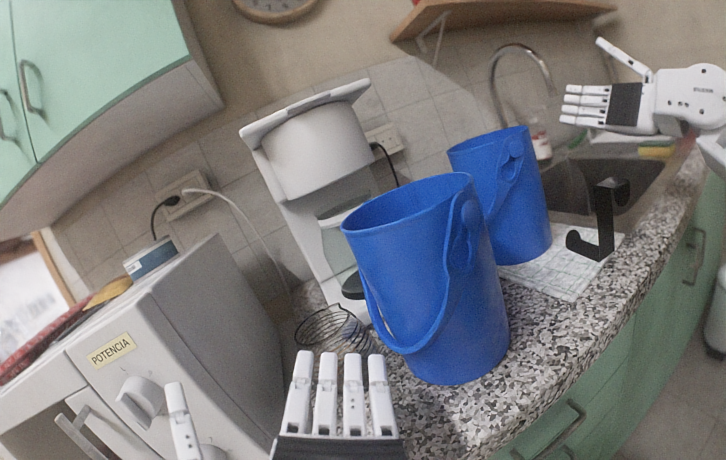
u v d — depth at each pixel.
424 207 0.324
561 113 0.875
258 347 0.410
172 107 0.413
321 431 0.156
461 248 0.214
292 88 0.612
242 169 0.609
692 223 0.366
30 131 0.221
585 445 0.365
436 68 0.698
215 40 0.526
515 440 0.250
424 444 0.215
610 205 0.280
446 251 0.197
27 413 0.141
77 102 0.248
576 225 0.411
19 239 2.913
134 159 0.522
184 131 0.555
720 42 0.368
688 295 0.457
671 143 0.426
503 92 0.778
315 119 0.338
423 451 0.209
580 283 0.295
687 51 0.525
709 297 0.769
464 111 0.750
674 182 0.354
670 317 0.402
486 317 0.239
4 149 0.203
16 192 0.239
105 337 0.173
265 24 0.553
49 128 0.236
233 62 0.554
